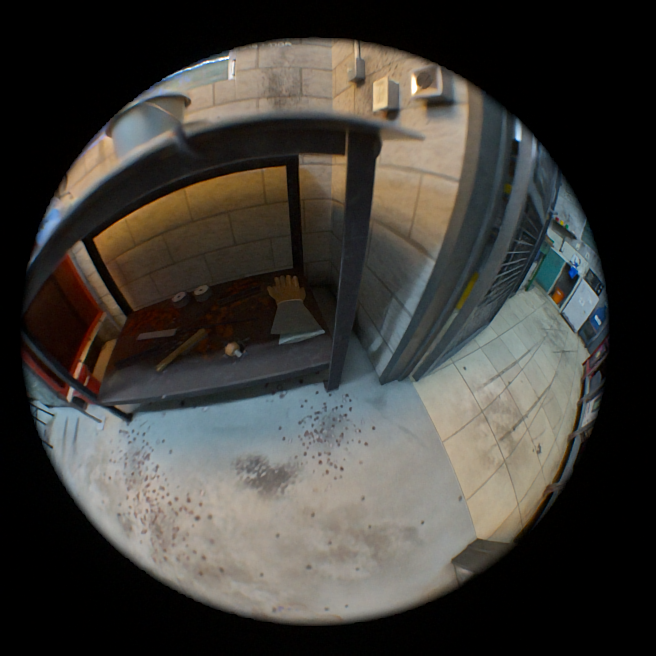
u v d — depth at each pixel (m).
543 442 0.386
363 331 0.899
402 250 0.482
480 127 0.090
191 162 0.141
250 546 0.337
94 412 0.557
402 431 0.651
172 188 0.489
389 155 0.355
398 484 0.505
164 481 0.453
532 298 1.394
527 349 0.863
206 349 0.644
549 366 0.717
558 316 1.182
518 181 0.143
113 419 0.576
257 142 0.152
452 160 0.200
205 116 0.335
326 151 0.183
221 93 0.260
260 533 0.384
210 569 0.211
